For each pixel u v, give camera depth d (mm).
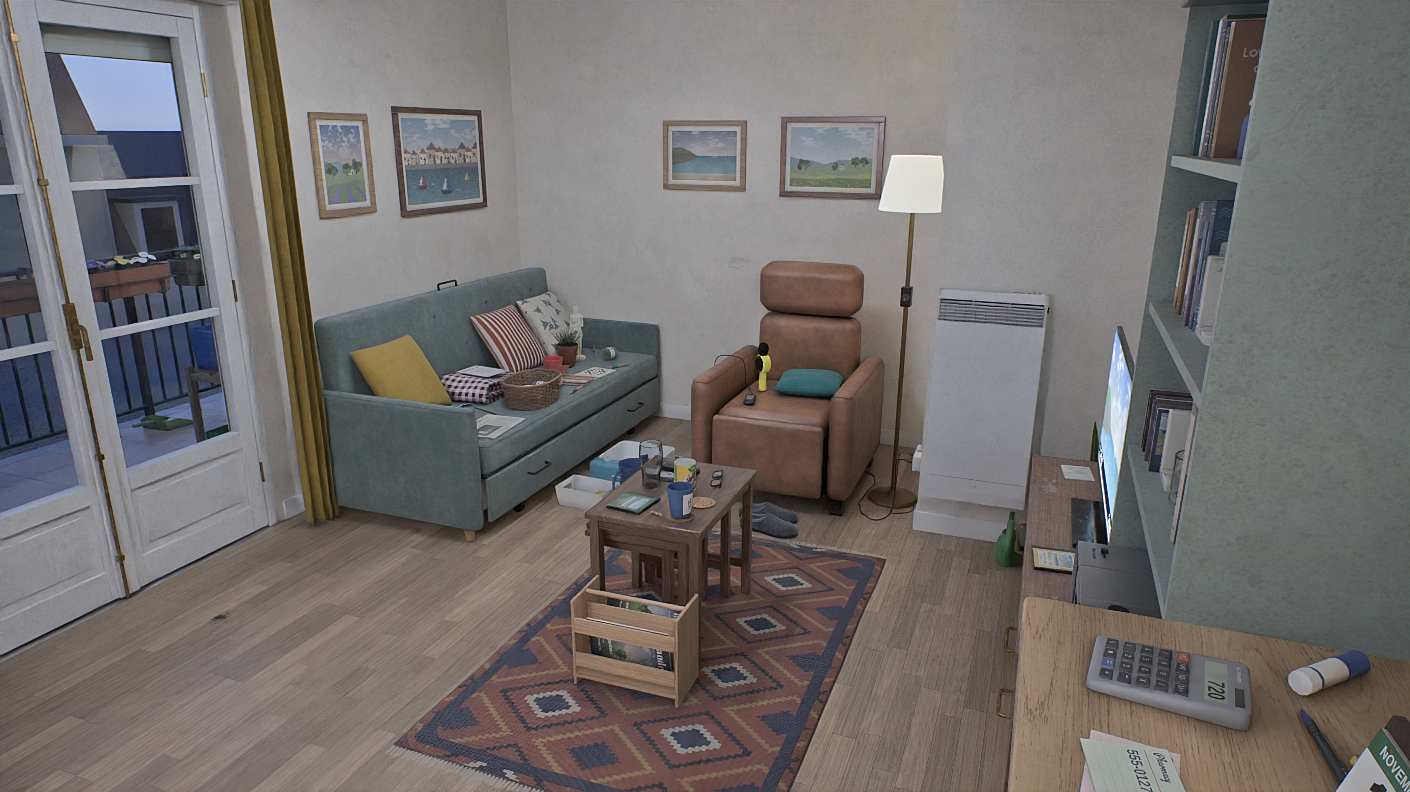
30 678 2851
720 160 4959
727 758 2499
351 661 2953
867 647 3052
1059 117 3329
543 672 2892
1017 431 3607
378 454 3856
